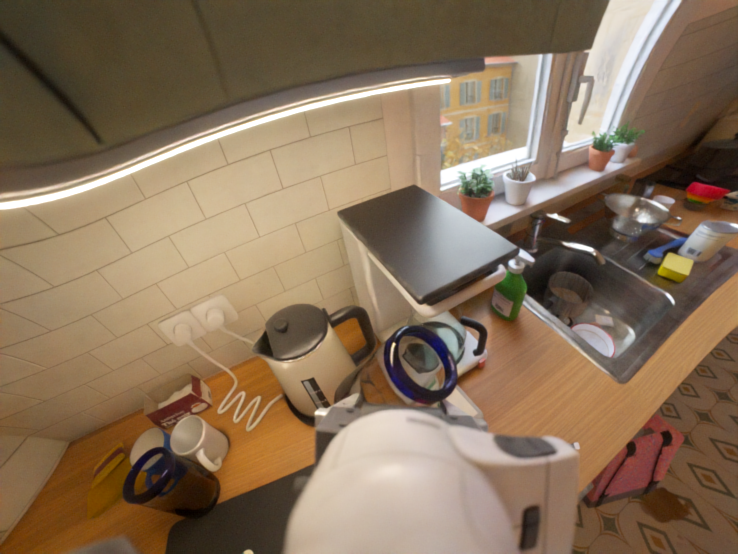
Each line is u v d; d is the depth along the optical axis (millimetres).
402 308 622
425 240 413
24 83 80
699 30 771
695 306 585
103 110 89
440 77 226
